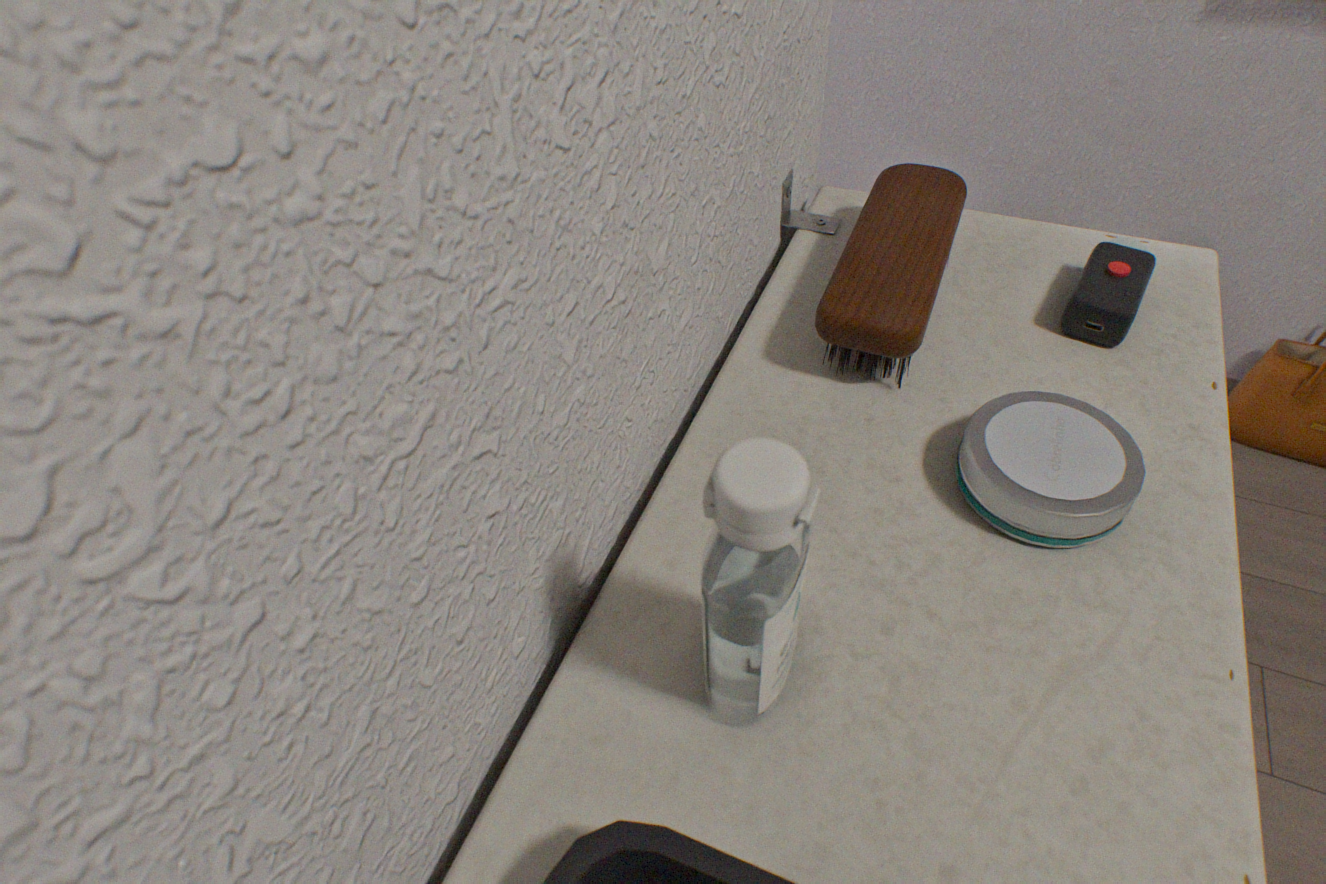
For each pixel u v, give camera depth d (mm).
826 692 289
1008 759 269
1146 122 1436
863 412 384
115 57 109
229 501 148
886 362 389
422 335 189
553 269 241
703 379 425
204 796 161
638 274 304
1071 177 1554
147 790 147
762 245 469
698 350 403
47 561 119
